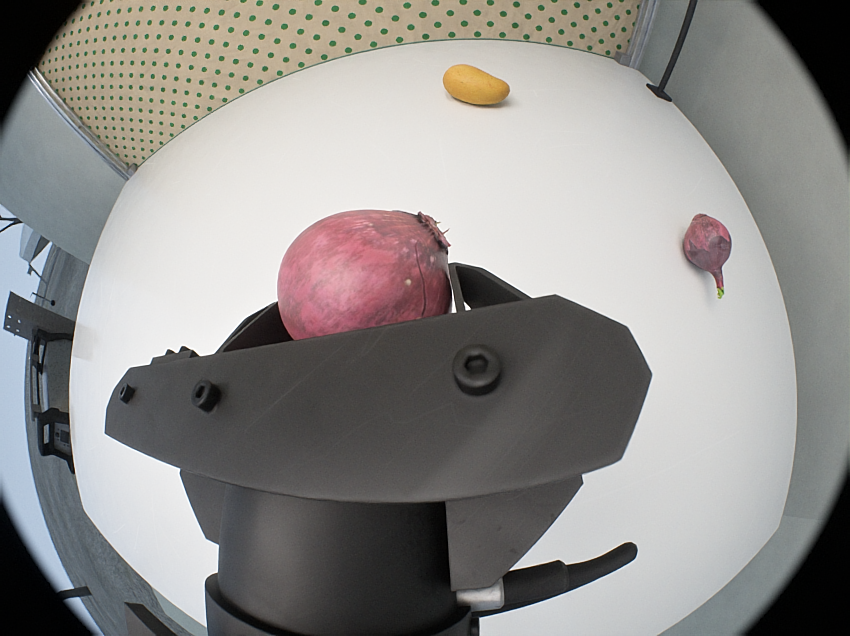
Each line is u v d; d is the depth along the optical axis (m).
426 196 0.304
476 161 0.314
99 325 0.349
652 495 0.173
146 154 0.551
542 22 0.382
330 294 0.077
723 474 0.150
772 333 0.179
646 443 0.194
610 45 0.386
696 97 0.351
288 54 0.448
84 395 0.302
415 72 0.415
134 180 0.542
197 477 0.053
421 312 0.087
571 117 0.333
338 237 0.081
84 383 0.312
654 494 0.172
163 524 0.207
